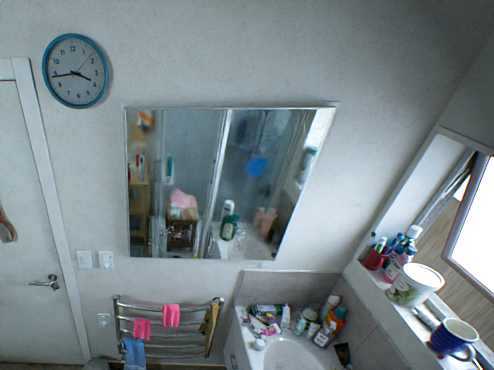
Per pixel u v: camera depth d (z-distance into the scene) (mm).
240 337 1628
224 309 1734
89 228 1396
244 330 1574
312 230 1341
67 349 2118
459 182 1110
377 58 914
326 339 1440
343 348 1438
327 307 1518
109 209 1321
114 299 1566
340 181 1181
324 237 1363
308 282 1542
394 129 1045
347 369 1304
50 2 864
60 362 2245
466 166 1067
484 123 877
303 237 1369
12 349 2156
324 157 1122
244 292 1616
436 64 917
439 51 896
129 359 1828
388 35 877
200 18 872
